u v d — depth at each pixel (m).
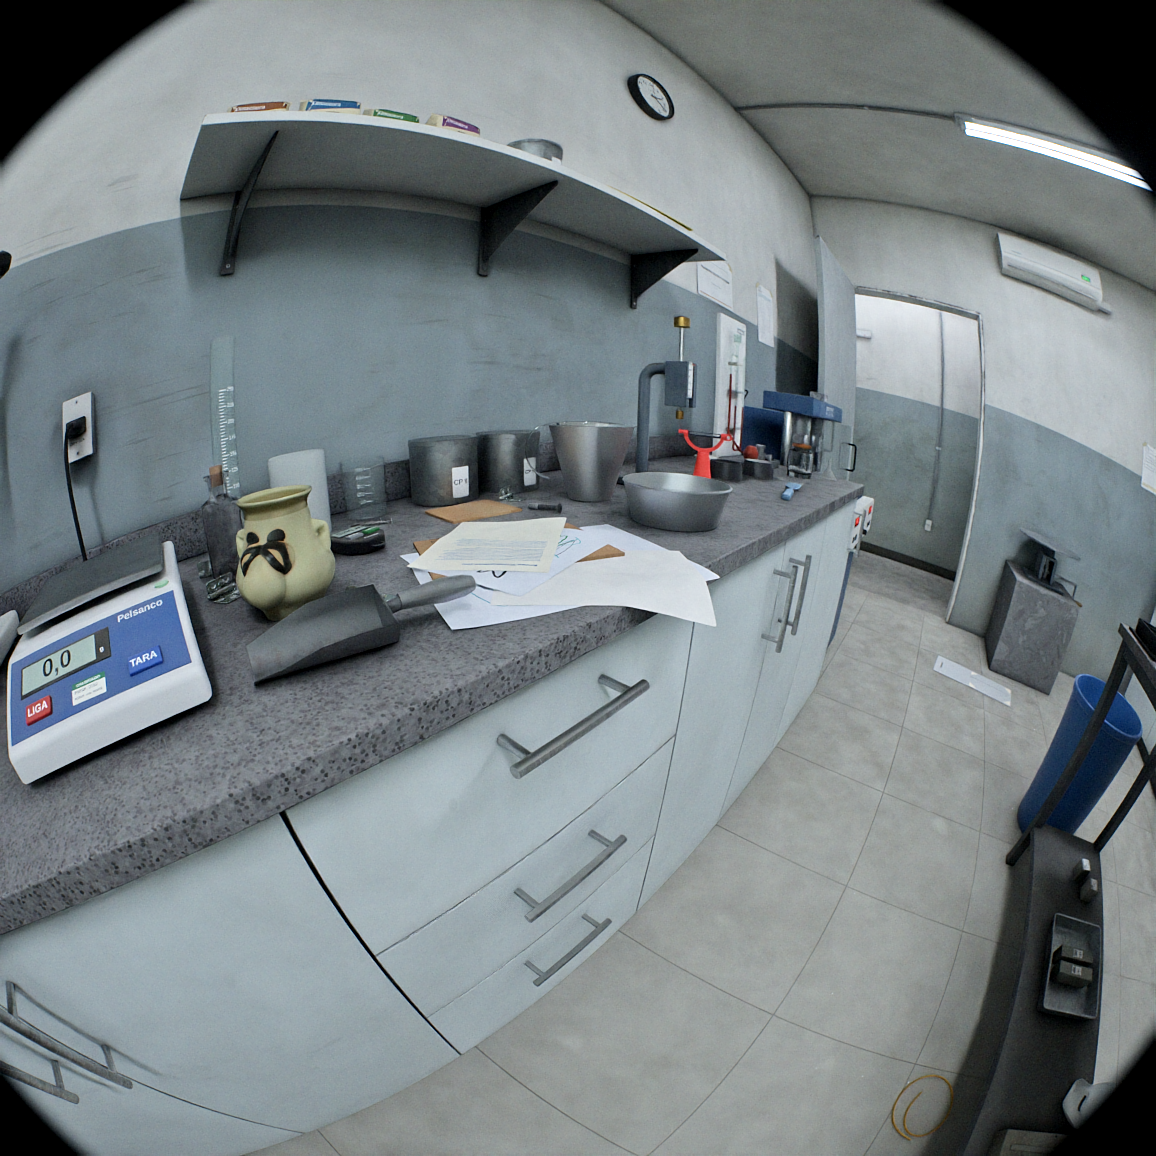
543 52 0.514
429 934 0.399
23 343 0.198
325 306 0.614
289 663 0.323
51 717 0.163
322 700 0.287
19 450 0.272
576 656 0.398
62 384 0.303
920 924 0.800
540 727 0.427
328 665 0.327
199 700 0.253
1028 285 1.138
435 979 0.433
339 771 0.257
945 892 0.863
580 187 0.630
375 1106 0.472
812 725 1.656
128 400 0.419
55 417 0.315
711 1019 0.714
